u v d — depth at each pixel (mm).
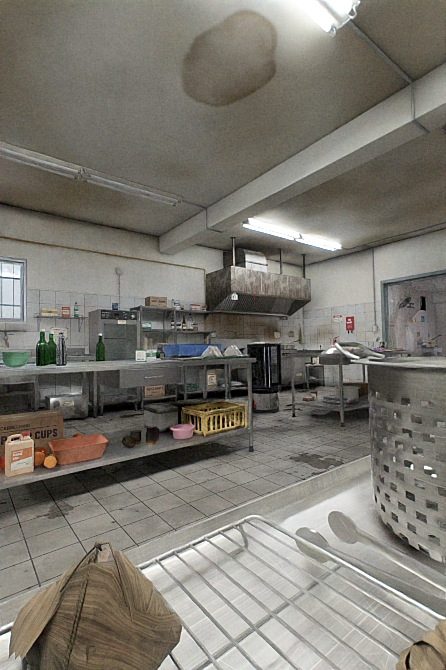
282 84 2580
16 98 2684
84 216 4993
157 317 5874
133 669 224
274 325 7653
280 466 2569
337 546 450
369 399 531
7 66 2392
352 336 7228
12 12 2025
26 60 2344
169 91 2626
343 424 3796
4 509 1978
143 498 2068
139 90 2612
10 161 3549
